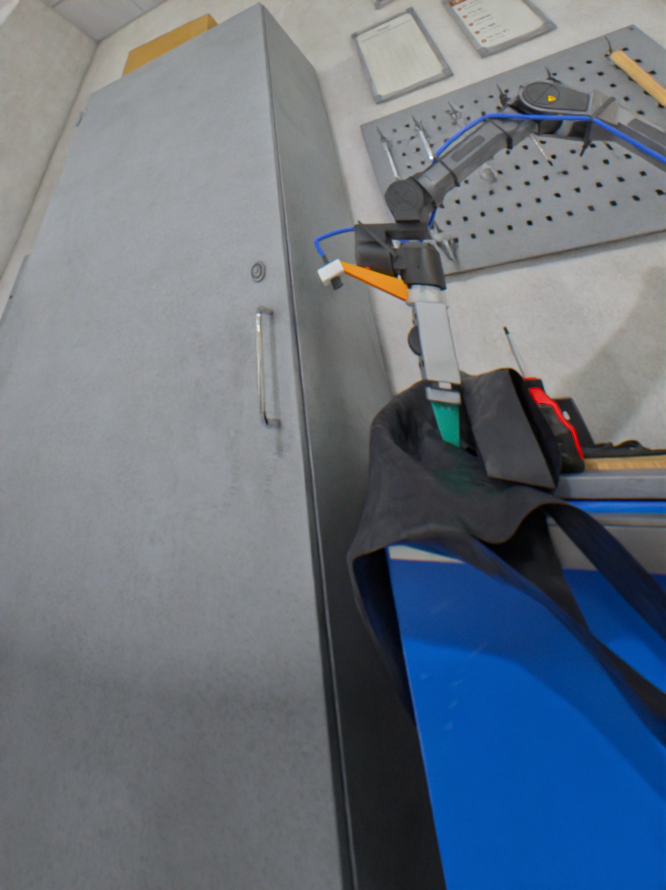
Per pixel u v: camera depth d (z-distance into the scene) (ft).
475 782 0.849
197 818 1.107
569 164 2.601
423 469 1.140
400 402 1.526
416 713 0.938
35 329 2.702
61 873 1.179
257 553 1.379
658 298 2.065
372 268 1.749
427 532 0.961
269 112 2.762
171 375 1.958
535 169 2.691
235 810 1.081
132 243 2.701
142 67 4.360
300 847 0.995
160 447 1.776
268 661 1.213
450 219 2.789
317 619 1.214
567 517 0.912
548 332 2.211
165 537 1.556
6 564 1.830
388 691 1.317
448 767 0.876
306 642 1.195
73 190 3.553
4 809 1.330
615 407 1.923
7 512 1.986
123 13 8.942
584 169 2.589
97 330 2.396
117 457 1.854
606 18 3.125
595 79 2.836
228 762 1.137
